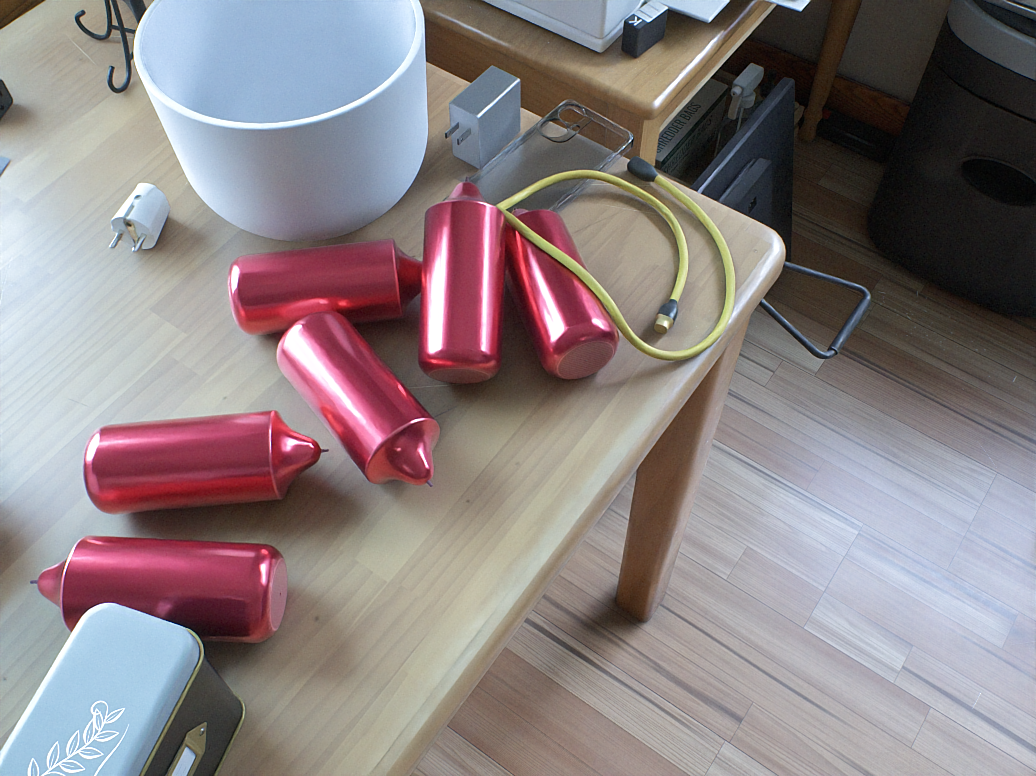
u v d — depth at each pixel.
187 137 0.699
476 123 0.831
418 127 0.761
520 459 0.716
